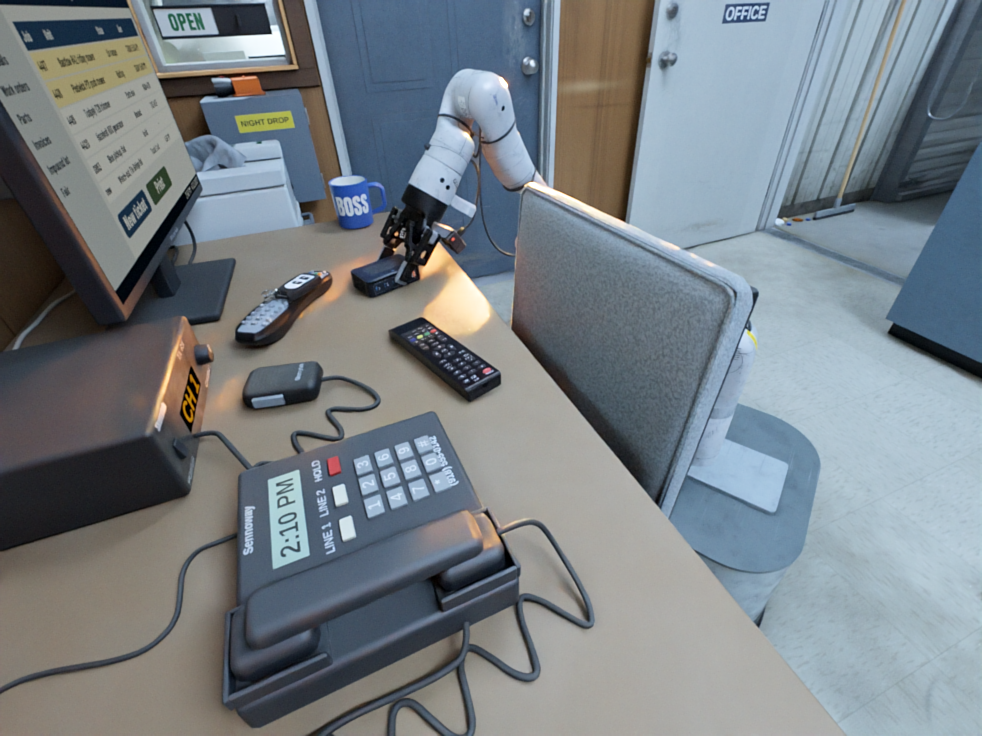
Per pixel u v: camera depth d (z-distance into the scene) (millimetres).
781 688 302
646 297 520
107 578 381
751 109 2316
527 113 2085
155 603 363
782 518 894
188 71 1527
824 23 2238
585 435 492
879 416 1518
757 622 996
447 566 299
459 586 311
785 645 981
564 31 1889
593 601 351
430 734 289
